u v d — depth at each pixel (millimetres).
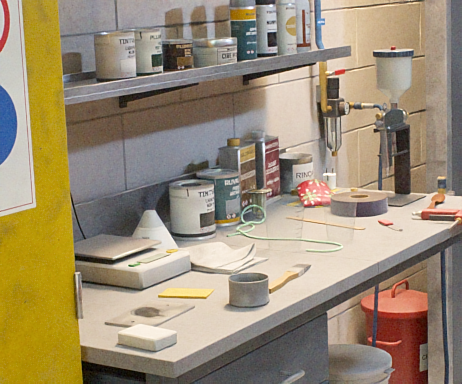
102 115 2885
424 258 2887
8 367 1917
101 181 2899
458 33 3737
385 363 3275
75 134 2806
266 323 2232
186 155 3187
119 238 2653
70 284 2029
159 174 3093
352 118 3962
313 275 2512
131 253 2526
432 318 3815
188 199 2868
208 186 2882
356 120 3987
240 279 2353
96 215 2864
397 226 2950
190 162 3205
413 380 3962
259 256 2698
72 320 2040
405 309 3907
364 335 4153
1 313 1894
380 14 4079
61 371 2026
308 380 2454
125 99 2915
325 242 2797
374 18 4043
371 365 3273
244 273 2354
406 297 3967
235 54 2935
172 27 3096
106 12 2869
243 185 3162
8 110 1874
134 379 2122
